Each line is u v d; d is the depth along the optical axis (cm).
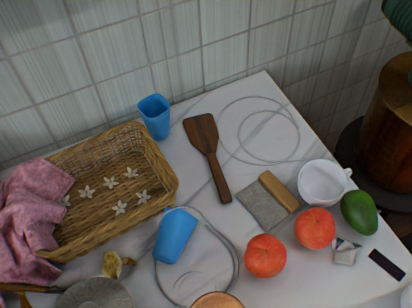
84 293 68.7
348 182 94.8
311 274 83.1
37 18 74.0
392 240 87.2
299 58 119.6
